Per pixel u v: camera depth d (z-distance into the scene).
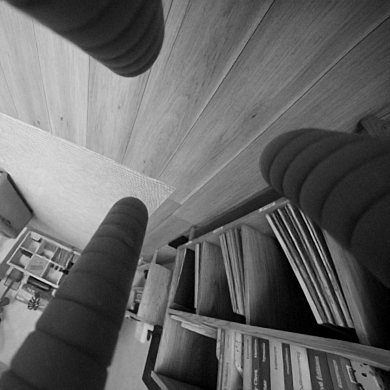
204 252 0.689
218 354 0.449
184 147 0.555
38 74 0.520
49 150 0.841
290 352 0.281
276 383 0.274
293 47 0.268
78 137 0.701
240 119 0.417
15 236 1.698
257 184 0.556
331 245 0.272
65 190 1.152
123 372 1.534
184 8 0.288
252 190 0.585
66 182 1.056
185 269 0.813
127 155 0.684
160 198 0.826
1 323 2.641
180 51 0.351
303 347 0.263
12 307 2.798
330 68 0.265
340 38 0.232
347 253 0.267
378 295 0.231
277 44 0.275
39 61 0.482
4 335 2.569
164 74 0.402
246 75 0.338
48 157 0.896
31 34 0.422
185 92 0.418
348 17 0.214
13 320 2.706
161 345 0.657
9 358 2.432
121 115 0.544
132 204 0.056
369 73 0.246
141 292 1.367
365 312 0.205
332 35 0.233
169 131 0.528
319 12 0.221
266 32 0.269
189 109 0.450
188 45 0.336
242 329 0.369
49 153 0.866
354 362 0.205
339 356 0.211
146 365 0.806
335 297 0.240
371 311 0.209
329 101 0.304
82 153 0.769
